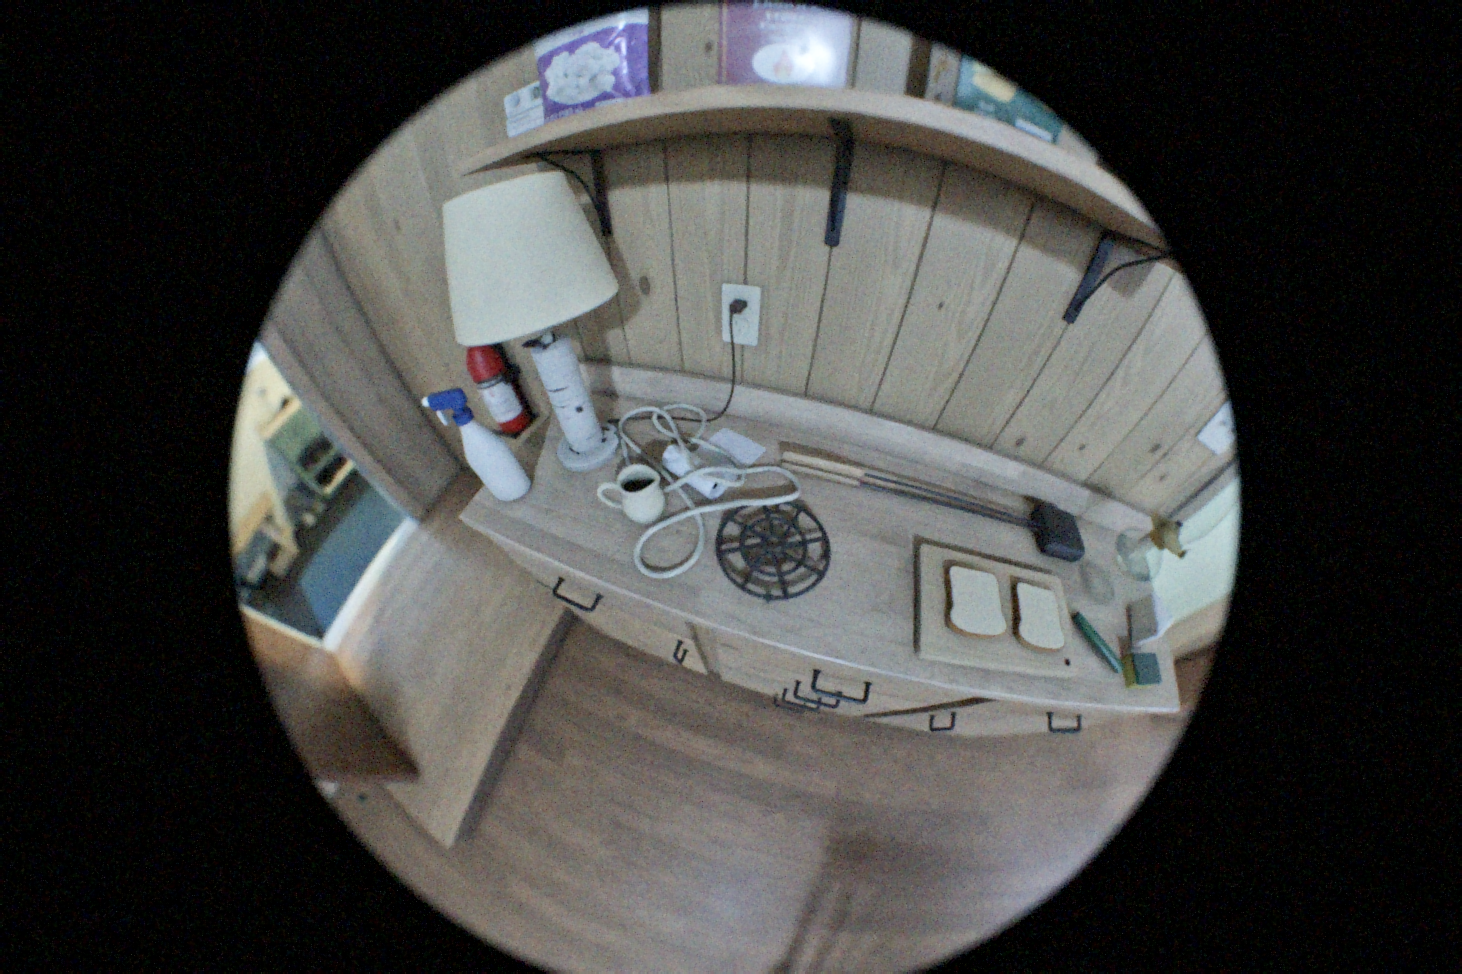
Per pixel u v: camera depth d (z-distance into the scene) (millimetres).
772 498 530
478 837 685
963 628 394
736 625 435
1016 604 415
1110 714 370
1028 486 562
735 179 359
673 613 454
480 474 495
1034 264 300
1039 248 281
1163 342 253
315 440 1365
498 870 622
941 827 764
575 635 1227
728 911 632
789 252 429
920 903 591
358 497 1639
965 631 391
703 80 246
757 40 147
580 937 517
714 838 799
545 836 743
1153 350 272
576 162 366
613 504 514
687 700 1098
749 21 130
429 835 632
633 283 541
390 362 997
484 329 308
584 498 565
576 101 217
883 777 910
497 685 945
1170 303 210
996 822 732
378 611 1042
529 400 921
